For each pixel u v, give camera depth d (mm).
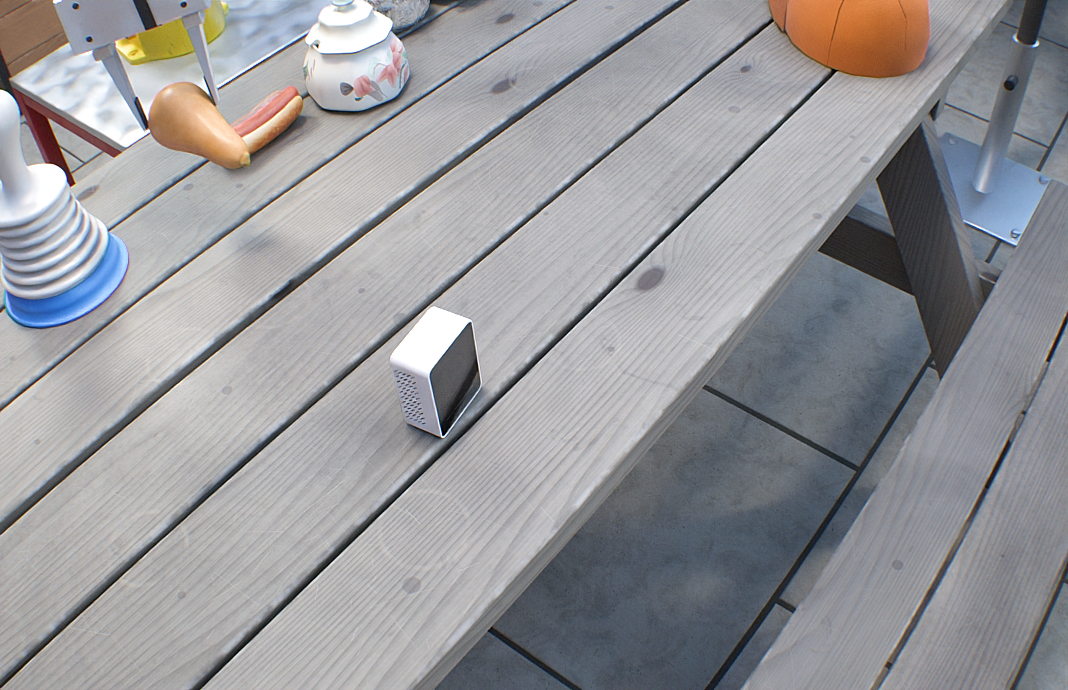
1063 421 1116
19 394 812
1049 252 1329
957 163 2167
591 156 1003
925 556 1002
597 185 969
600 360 809
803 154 996
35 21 2402
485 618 664
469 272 889
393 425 770
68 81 1266
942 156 1259
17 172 794
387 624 648
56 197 815
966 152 2197
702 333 825
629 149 1009
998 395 1150
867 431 1657
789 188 957
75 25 750
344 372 816
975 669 904
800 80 1097
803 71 1111
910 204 1312
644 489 1598
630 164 991
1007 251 1966
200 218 963
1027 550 995
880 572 992
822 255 1971
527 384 794
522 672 1380
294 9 1356
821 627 953
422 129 1050
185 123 837
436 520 707
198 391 800
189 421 778
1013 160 2190
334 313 858
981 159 2042
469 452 749
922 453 1097
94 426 777
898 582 982
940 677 902
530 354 817
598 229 923
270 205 971
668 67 1121
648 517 1560
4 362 833
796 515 1548
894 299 1877
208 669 626
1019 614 942
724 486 1594
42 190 815
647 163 992
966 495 1052
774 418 1687
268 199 981
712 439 1662
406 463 743
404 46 1181
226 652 636
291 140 1050
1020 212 2040
